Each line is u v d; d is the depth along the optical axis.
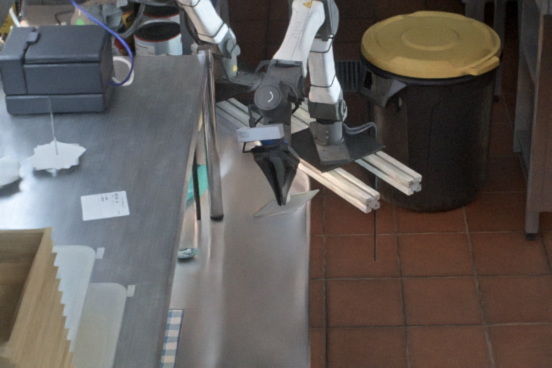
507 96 5.182
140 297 1.948
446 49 4.238
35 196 2.204
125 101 2.500
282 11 5.948
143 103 2.491
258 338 2.528
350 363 3.759
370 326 3.908
